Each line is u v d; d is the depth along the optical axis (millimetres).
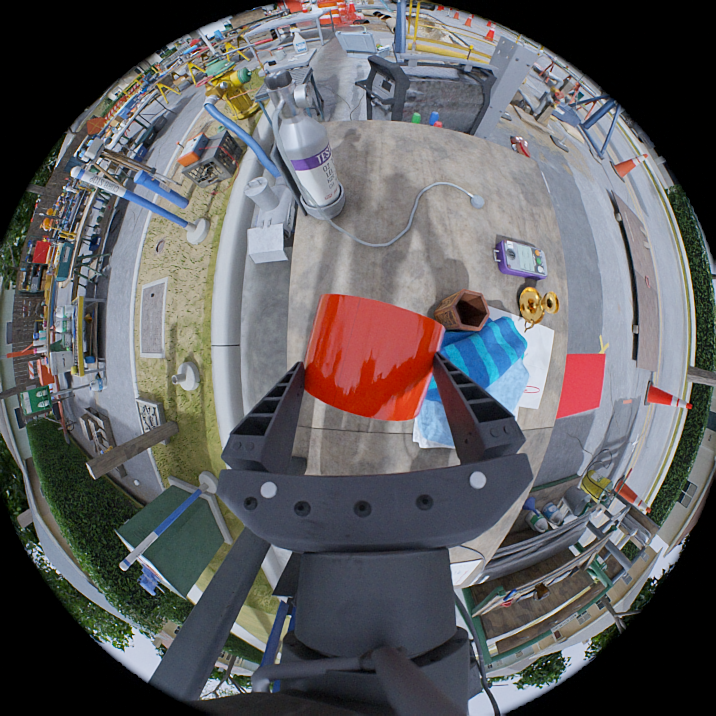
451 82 276
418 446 447
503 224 354
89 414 1563
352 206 378
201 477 1311
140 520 817
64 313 858
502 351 313
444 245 378
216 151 714
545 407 412
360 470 466
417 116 349
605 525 779
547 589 456
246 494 56
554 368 395
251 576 169
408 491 54
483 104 373
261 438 81
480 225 361
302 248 400
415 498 52
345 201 376
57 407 1340
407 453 452
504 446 66
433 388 356
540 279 353
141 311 1202
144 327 1223
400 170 352
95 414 1608
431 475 57
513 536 1294
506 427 70
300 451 469
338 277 405
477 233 366
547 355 392
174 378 1104
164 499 1154
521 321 387
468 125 572
